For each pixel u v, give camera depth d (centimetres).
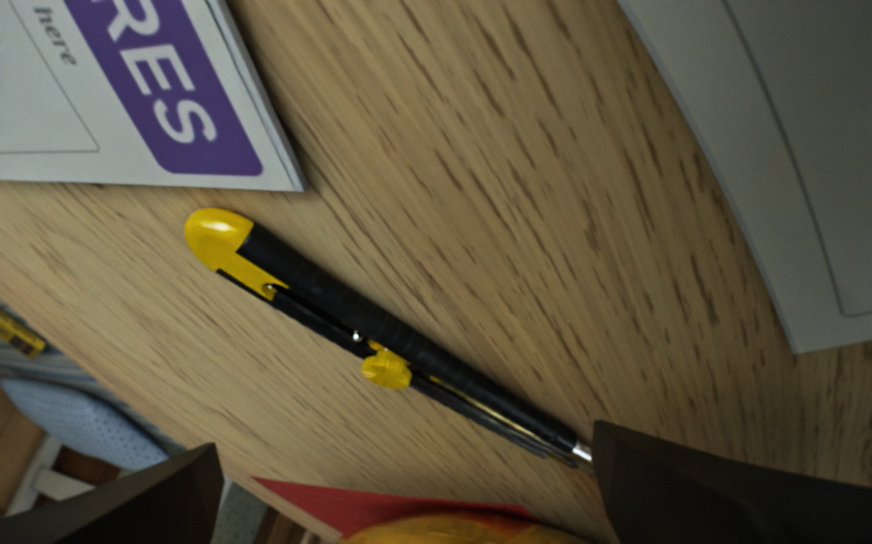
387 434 22.9
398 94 11.0
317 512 36.0
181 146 12.9
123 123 12.9
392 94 11.1
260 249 14.8
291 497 34.8
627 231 11.8
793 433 15.5
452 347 16.8
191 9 10.1
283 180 12.8
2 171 16.1
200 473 12.0
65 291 22.4
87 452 178.3
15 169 15.8
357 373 19.7
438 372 16.5
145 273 19.0
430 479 25.5
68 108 13.1
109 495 9.5
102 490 9.8
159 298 20.0
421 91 10.8
